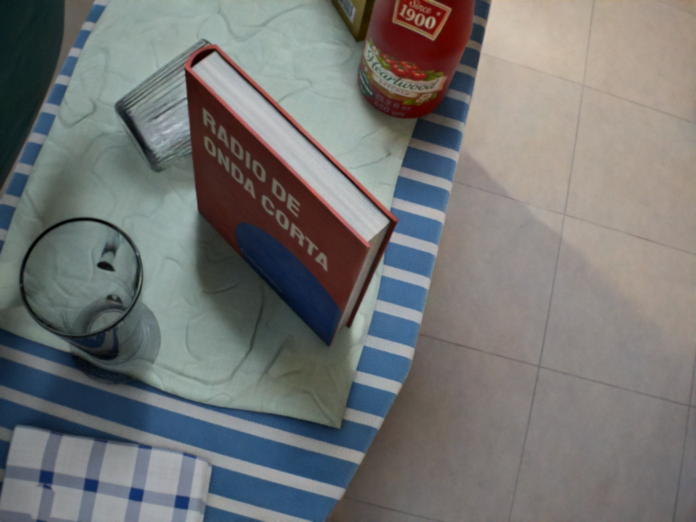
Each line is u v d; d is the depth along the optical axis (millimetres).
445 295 1626
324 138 716
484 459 1523
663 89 1877
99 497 586
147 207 673
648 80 1880
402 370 656
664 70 1898
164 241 665
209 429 619
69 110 694
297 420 631
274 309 658
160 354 633
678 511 1531
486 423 1547
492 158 1747
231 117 478
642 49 1911
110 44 722
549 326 1632
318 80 736
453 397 1557
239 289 660
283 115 480
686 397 1616
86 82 706
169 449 607
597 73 1865
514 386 1580
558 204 1730
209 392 628
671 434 1585
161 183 682
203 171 591
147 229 667
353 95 735
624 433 1574
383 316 669
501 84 1817
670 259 1721
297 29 752
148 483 594
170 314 645
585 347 1626
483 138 1761
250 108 480
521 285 1655
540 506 1504
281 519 603
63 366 621
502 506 1496
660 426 1588
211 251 668
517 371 1591
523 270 1667
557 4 1922
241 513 601
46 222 657
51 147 680
